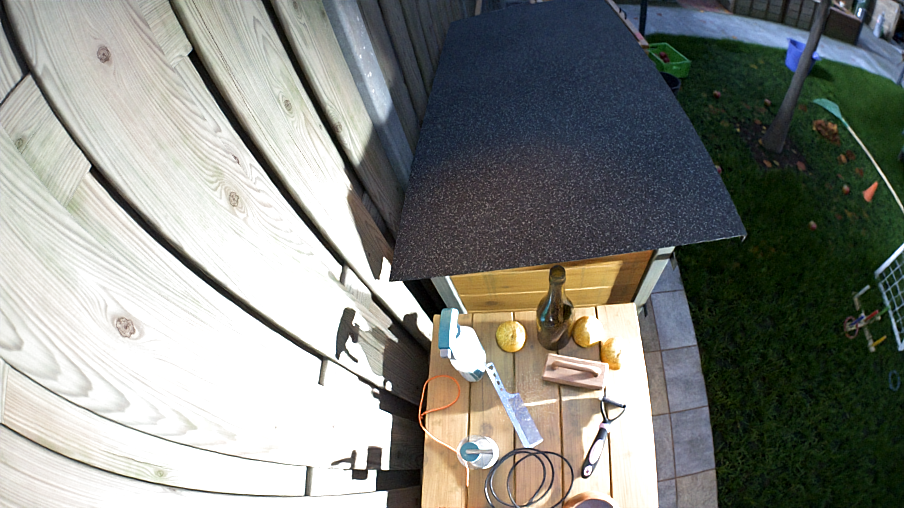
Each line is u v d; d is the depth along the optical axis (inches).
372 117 30.17
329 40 22.26
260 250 15.78
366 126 29.25
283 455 14.59
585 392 28.43
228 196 13.56
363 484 23.94
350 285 26.46
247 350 13.90
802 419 42.26
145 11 7.36
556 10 53.97
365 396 27.54
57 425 3.55
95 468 4.24
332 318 22.26
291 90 18.32
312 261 20.58
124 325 7.33
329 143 25.23
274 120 16.92
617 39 43.48
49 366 3.68
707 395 51.70
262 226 16.04
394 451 28.56
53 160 4.61
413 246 30.92
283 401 15.80
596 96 36.68
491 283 36.24
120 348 6.95
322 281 21.53
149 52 7.90
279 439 14.67
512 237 28.76
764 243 66.26
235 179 14.03
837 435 37.98
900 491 21.39
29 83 2.79
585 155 31.90
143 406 7.32
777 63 111.43
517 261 27.36
